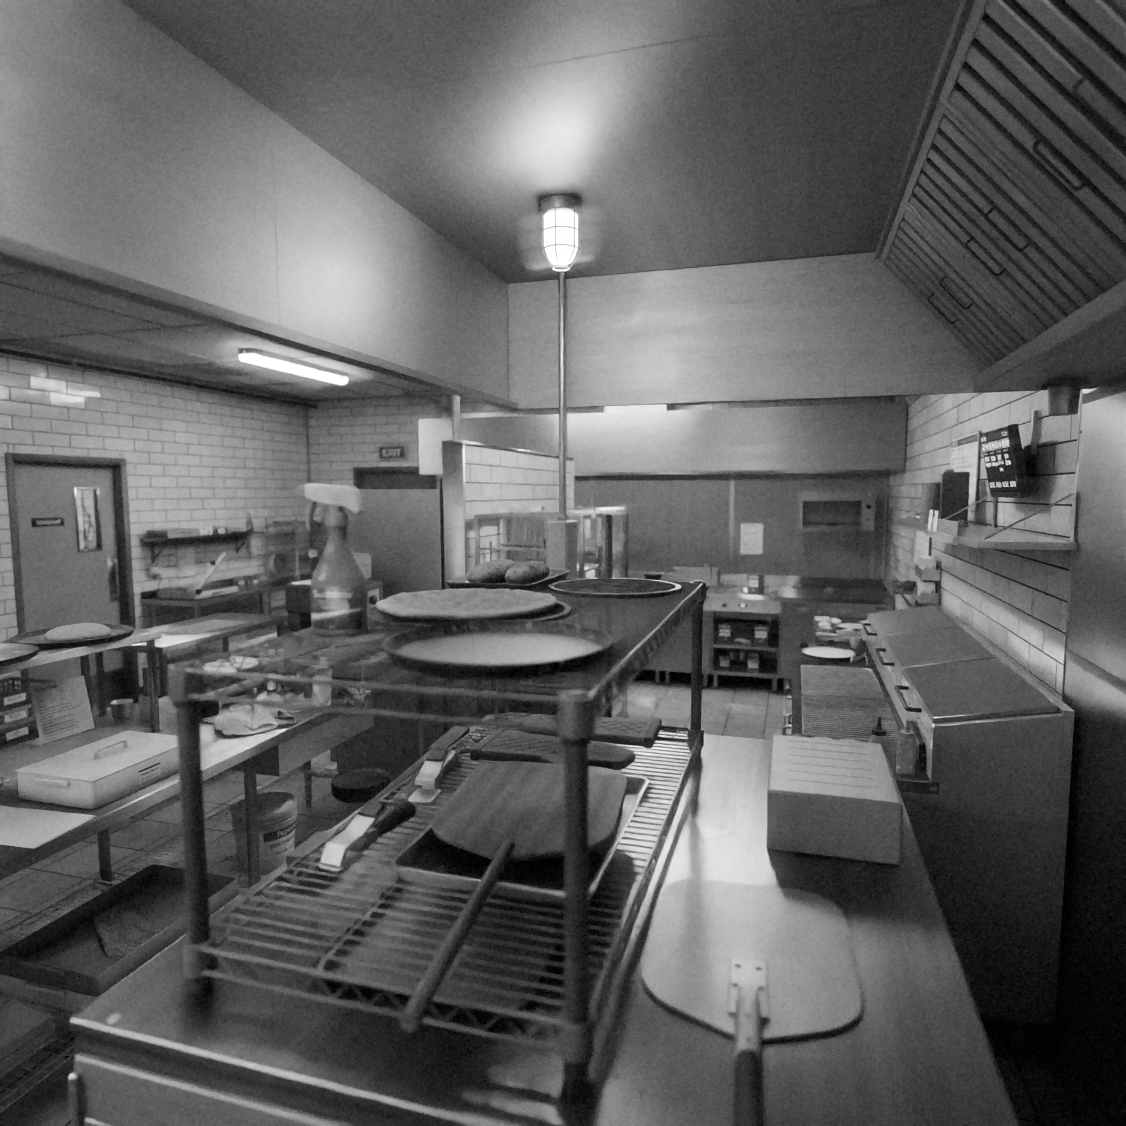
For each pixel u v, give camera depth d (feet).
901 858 4.278
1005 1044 8.171
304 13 3.898
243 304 4.694
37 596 19.005
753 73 4.466
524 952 3.389
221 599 22.082
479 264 8.135
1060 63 3.465
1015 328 6.140
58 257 3.383
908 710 8.564
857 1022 2.955
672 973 3.233
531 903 3.794
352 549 14.312
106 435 20.508
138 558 21.624
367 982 2.879
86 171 3.642
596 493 25.881
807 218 6.830
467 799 4.288
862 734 9.412
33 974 7.519
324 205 5.466
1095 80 3.413
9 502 17.997
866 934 3.543
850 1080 2.664
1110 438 6.954
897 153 5.524
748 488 24.420
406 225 6.609
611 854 3.708
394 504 13.969
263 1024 2.952
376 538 14.143
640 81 4.550
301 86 4.596
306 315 5.298
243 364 20.958
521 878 3.621
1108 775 6.806
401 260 6.541
